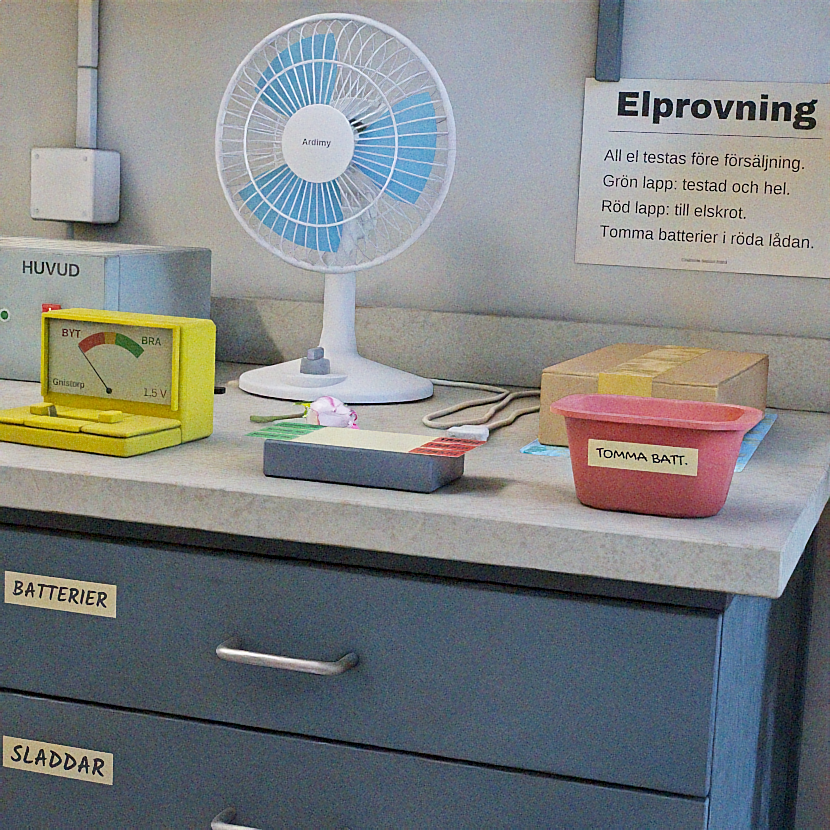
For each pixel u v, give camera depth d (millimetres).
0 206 2170
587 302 1943
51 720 1361
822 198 1844
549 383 1517
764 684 1522
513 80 1938
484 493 1297
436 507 1235
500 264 1970
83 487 1313
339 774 1286
